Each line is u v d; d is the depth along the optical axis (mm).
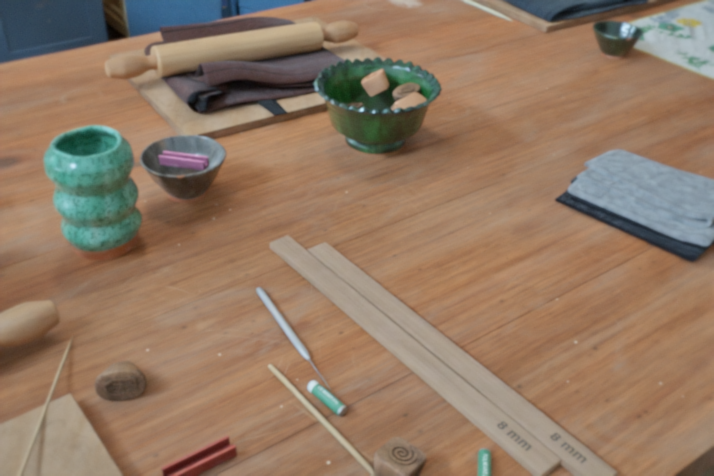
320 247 872
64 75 1254
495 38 1439
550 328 782
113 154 795
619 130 1145
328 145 1084
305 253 862
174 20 2790
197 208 945
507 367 735
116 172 796
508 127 1143
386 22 1493
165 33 1291
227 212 939
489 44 1413
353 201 967
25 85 1219
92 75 1257
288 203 959
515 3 1521
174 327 769
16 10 2844
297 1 2624
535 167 1049
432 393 705
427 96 1060
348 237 903
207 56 1201
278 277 838
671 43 1438
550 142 1108
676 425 681
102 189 800
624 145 1107
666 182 962
